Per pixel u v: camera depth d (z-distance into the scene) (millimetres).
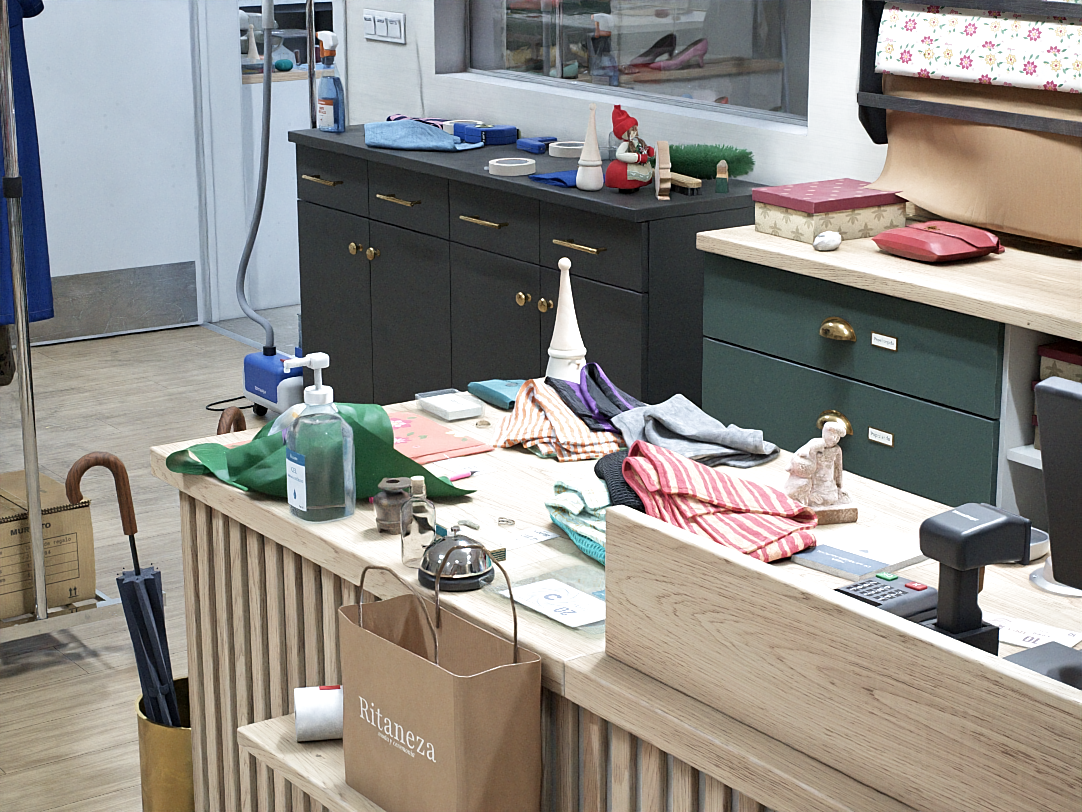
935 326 4039
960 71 4333
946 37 4359
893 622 1829
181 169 7591
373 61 6538
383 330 5859
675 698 2071
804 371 4362
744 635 1988
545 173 5323
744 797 1992
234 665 2880
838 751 1904
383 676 2242
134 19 7382
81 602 5001
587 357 5097
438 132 5747
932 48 4391
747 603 1977
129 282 7578
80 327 7517
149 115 7485
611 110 5603
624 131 4997
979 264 4204
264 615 2776
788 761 1931
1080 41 4086
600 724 2172
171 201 7597
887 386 4170
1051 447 1940
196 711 2980
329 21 12540
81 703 4424
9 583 4502
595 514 2484
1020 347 3938
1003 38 4239
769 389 4460
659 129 5451
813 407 4356
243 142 7763
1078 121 4116
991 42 4264
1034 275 4100
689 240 4931
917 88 4469
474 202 5394
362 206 5850
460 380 5576
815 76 4952
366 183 5814
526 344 5300
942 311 4018
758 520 2481
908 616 2230
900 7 4470
